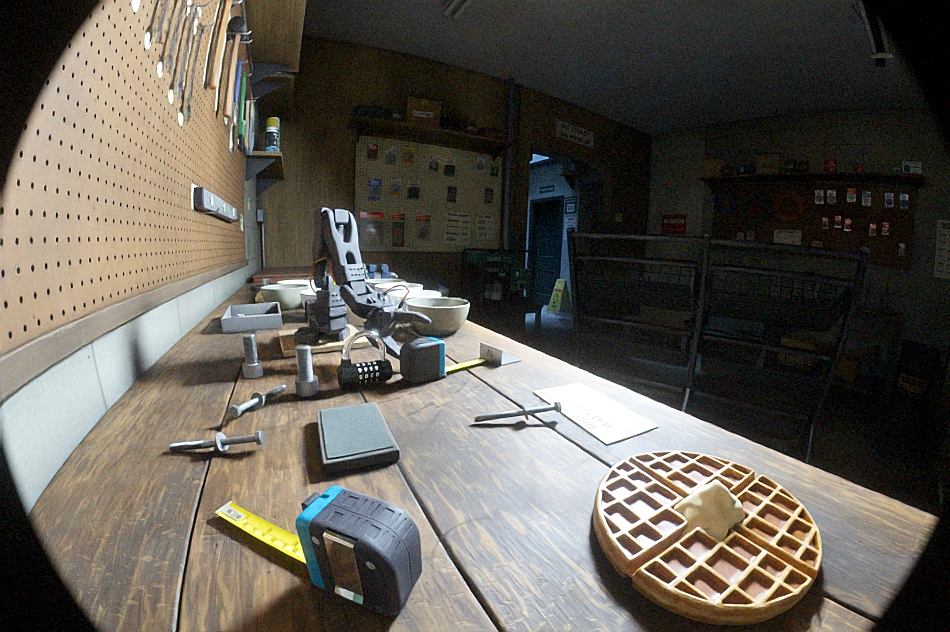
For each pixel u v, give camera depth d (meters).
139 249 0.427
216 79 0.688
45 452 0.179
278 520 0.217
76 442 0.237
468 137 2.800
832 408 2.179
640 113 3.581
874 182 2.126
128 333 0.407
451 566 0.196
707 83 2.598
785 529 0.181
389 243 2.847
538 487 0.278
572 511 0.249
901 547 0.137
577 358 2.038
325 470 0.274
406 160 2.701
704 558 0.172
